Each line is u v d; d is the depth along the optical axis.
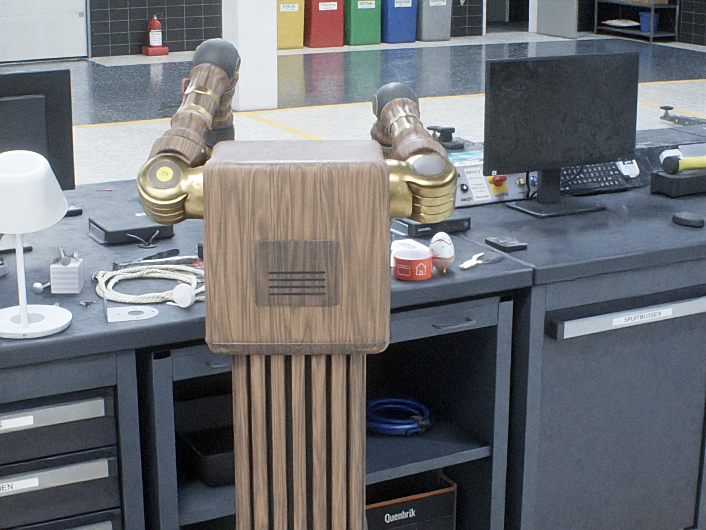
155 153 2.423
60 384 2.746
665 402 3.612
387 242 2.338
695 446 3.713
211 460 3.089
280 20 16.901
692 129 5.247
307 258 2.333
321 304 2.356
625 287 3.425
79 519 2.852
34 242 3.472
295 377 2.410
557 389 3.411
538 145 3.751
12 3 15.589
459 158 4.602
